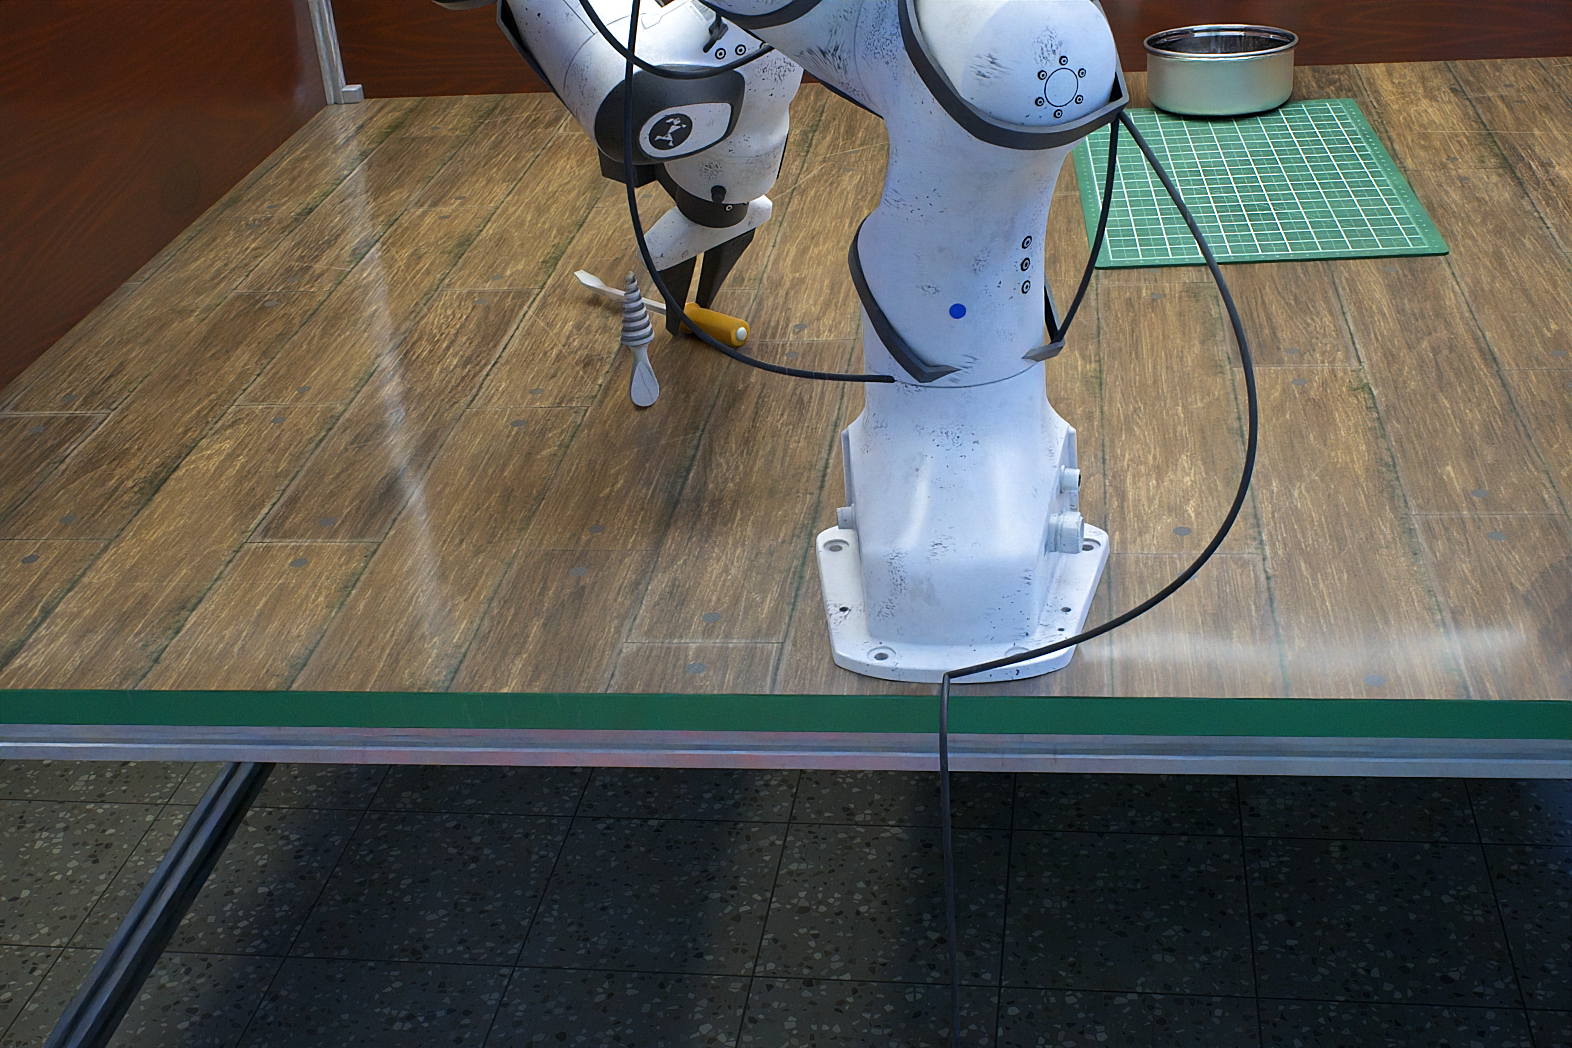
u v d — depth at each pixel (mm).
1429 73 2087
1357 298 1557
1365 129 1924
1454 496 1257
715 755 1145
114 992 1671
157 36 1854
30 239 1626
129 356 1626
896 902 2033
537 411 1472
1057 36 972
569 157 2031
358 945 2031
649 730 1142
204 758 1190
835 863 2097
